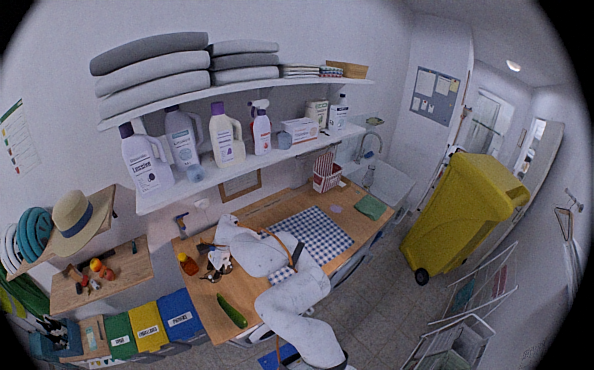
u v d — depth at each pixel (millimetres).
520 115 1307
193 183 644
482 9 404
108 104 322
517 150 1463
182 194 602
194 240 946
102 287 508
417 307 1288
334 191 1313
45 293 347
